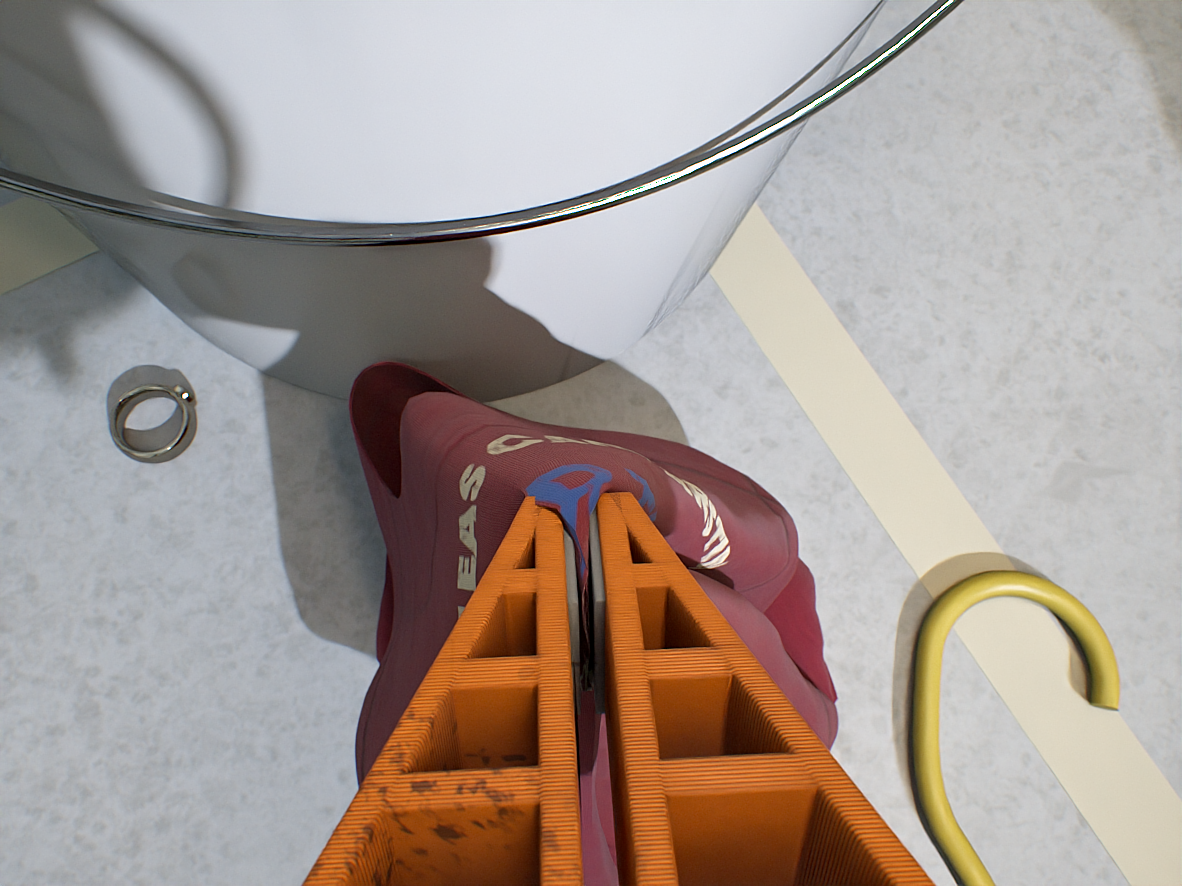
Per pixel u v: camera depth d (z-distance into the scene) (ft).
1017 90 1.113
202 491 0.926
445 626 0.486
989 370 1.019
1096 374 1.026
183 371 0.956
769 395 0.994
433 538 0.502
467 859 0.262
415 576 0.588
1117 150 1.101
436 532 0.492
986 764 0.911
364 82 0.401
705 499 0.514
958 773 0.907
